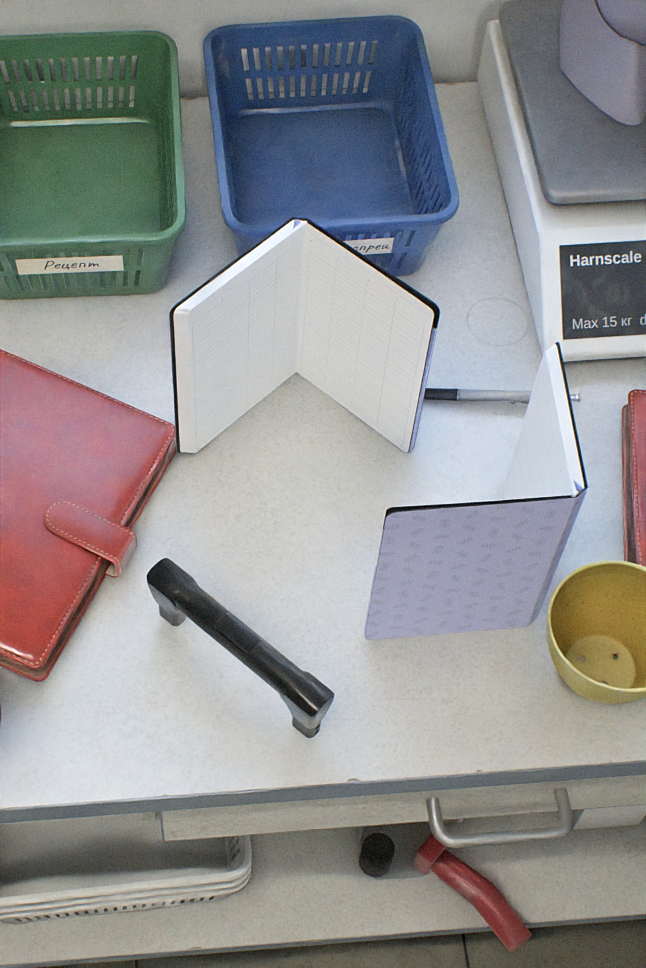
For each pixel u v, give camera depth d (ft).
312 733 3.402
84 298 4.093
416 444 3.845
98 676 3.507
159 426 3.757
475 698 3.478
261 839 5.372
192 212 4.255
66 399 3.770
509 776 3.405
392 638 3.559
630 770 3.435
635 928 5.997
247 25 4.225
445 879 5.195
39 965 5.167
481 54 4.375
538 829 3.563
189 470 3.804
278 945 5.191
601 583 3.454
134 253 3.901
